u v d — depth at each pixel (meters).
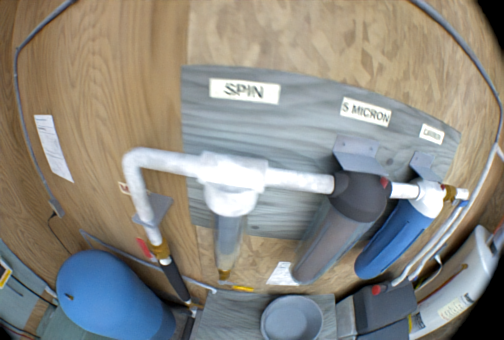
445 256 0.413
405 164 0.239
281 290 0.594
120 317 0.308
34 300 0.295
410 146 0.222
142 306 0.428
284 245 0.422
